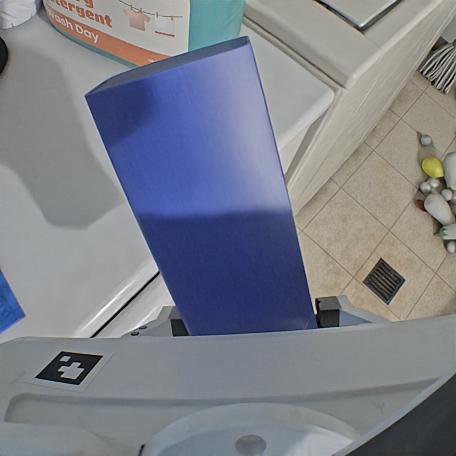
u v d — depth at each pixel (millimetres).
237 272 144
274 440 77
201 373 117
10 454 72
